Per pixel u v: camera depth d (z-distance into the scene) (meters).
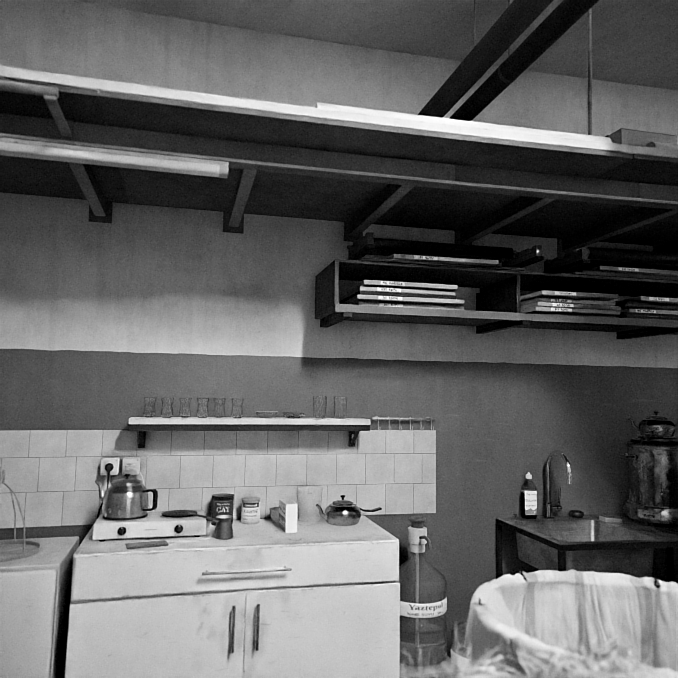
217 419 2.922
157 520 2.677
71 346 2.959
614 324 3.122
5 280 2.915
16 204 2.951
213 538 2.671
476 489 3.377
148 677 2.408
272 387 3.163
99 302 3.002
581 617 1.975
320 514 2.975
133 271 3.049
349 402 3.250
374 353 3.302
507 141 2.274
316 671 2.555
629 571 2.923
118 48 3.114
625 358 3.653
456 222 3.293
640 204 2.687
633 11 3.098
